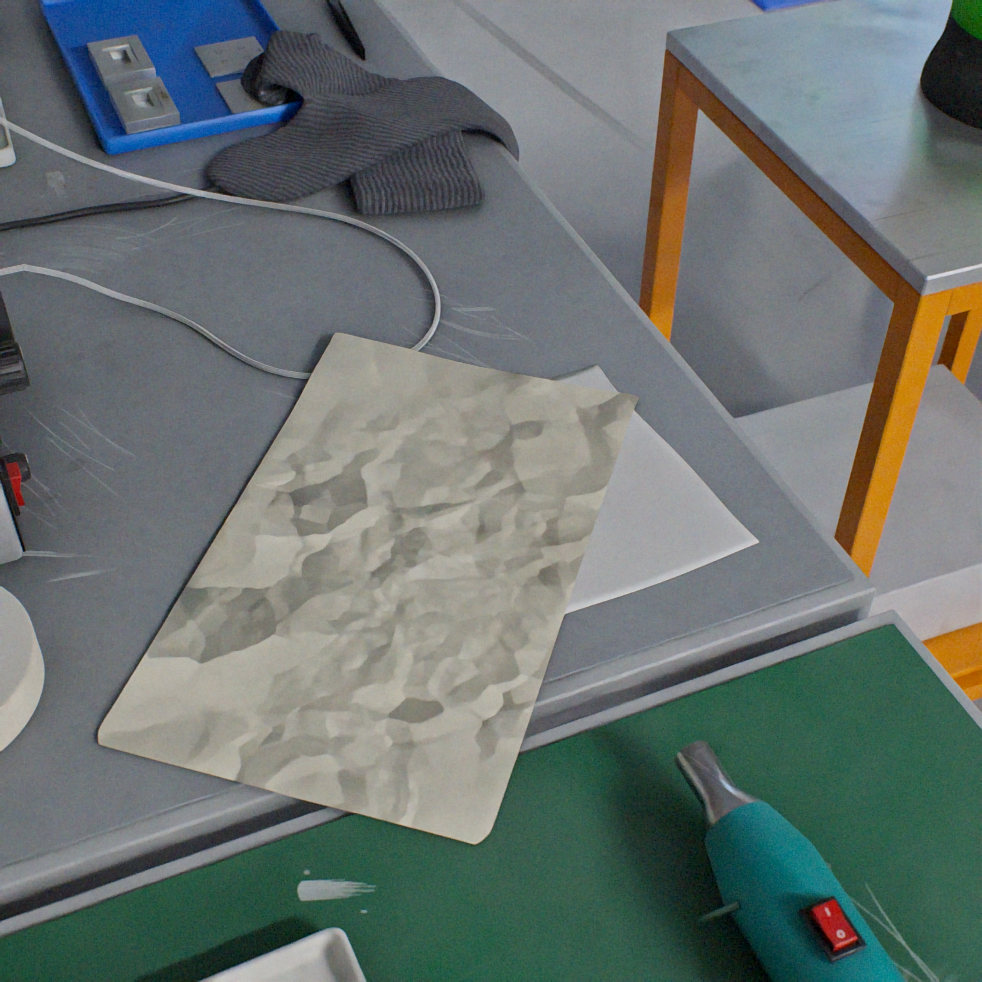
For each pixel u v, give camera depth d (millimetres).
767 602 716
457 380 839
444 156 1014
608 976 570
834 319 2215
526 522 753
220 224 959
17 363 771
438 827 617
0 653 656
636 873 604
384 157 1002
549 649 690
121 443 798
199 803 630
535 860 608
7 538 713
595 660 688
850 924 537
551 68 2801
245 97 1071
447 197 965
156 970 570
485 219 966
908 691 676
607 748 651
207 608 707
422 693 671
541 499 766
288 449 793
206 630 697
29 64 1120
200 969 571
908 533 1426
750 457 795
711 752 615
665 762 645
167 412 818
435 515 756
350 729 656
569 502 764
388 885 599
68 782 635
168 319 882
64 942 579
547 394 830
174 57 1124
